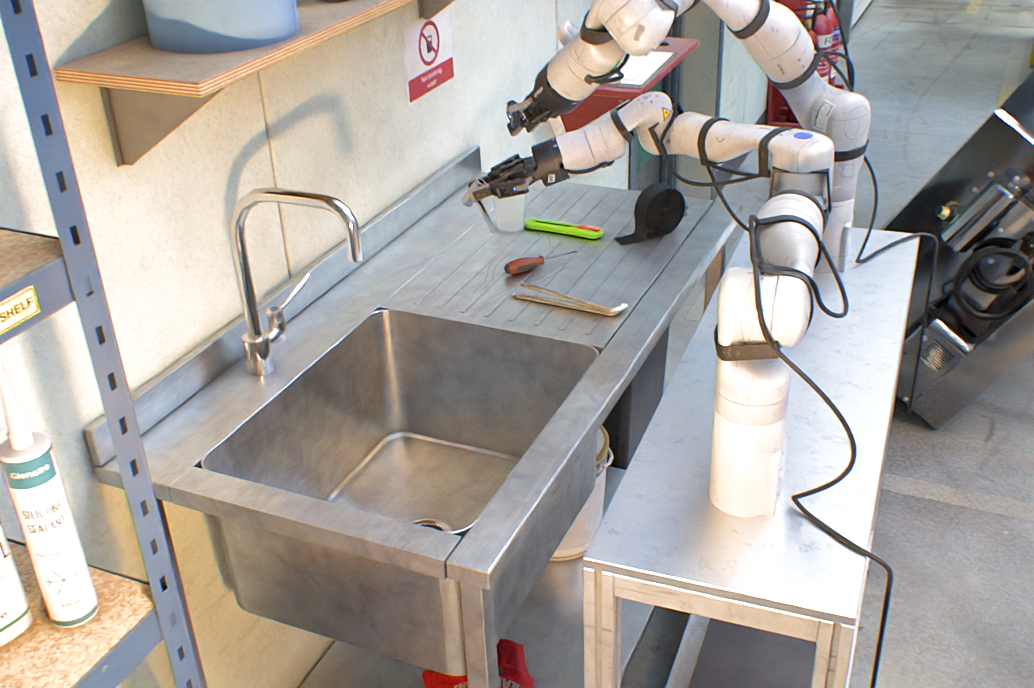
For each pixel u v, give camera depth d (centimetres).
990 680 230.5
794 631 133.0
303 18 152.3
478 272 200.7
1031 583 255.2
